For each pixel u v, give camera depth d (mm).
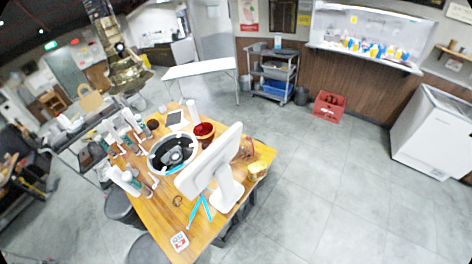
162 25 6021
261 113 2331
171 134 1082
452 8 573
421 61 1060
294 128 2011
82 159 1144
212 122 1138
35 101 3133
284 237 1083
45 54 2942
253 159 850
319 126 1988
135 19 4965
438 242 675
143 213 655
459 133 732
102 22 377
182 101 2902
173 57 4307
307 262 912
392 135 1581
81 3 2330
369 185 1264
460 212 740
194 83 3501
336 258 885
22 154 1488
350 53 1446
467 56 648
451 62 817
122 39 469
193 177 401
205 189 740
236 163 842
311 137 1856
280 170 1565
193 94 3067
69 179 1672
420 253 687
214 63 2309
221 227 598
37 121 3336
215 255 1031
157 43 4379
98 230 1159
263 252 1019
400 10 942
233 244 1088
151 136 1083
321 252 944
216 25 3473
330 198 1258
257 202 1340
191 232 586
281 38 2088
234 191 656
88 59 4224
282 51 1941
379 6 1061
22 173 1331
